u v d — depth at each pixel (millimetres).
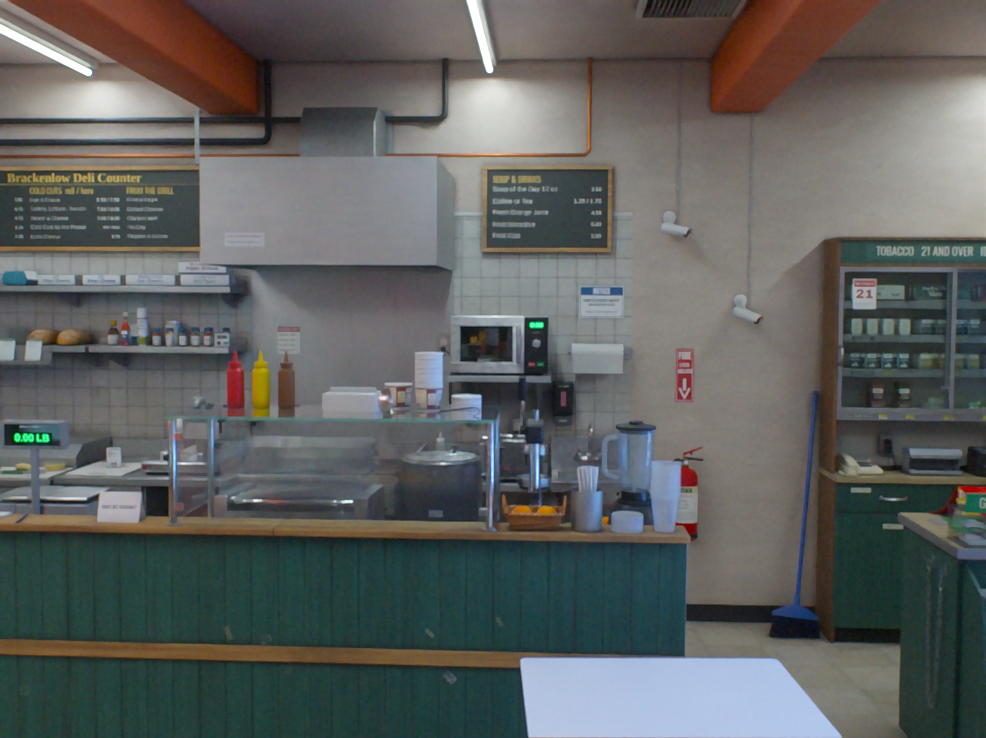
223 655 3400
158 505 5466
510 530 3321
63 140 5872
